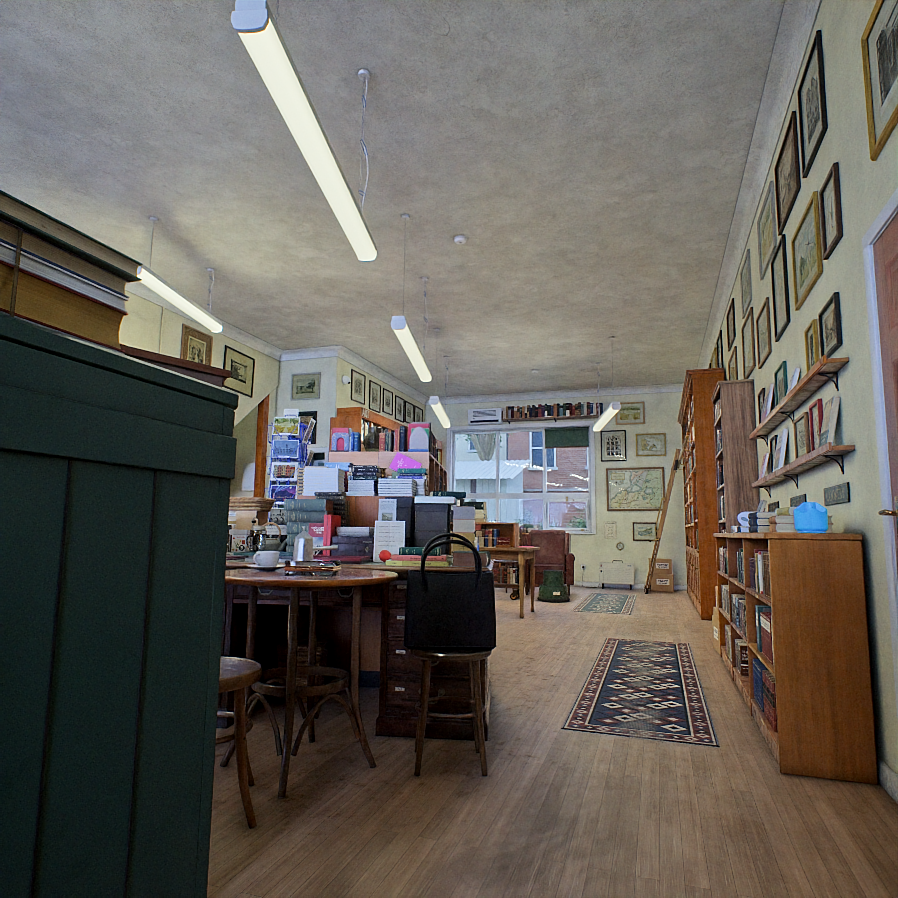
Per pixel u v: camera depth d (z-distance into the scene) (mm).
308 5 3186
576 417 11468
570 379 10856
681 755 2701
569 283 6682
